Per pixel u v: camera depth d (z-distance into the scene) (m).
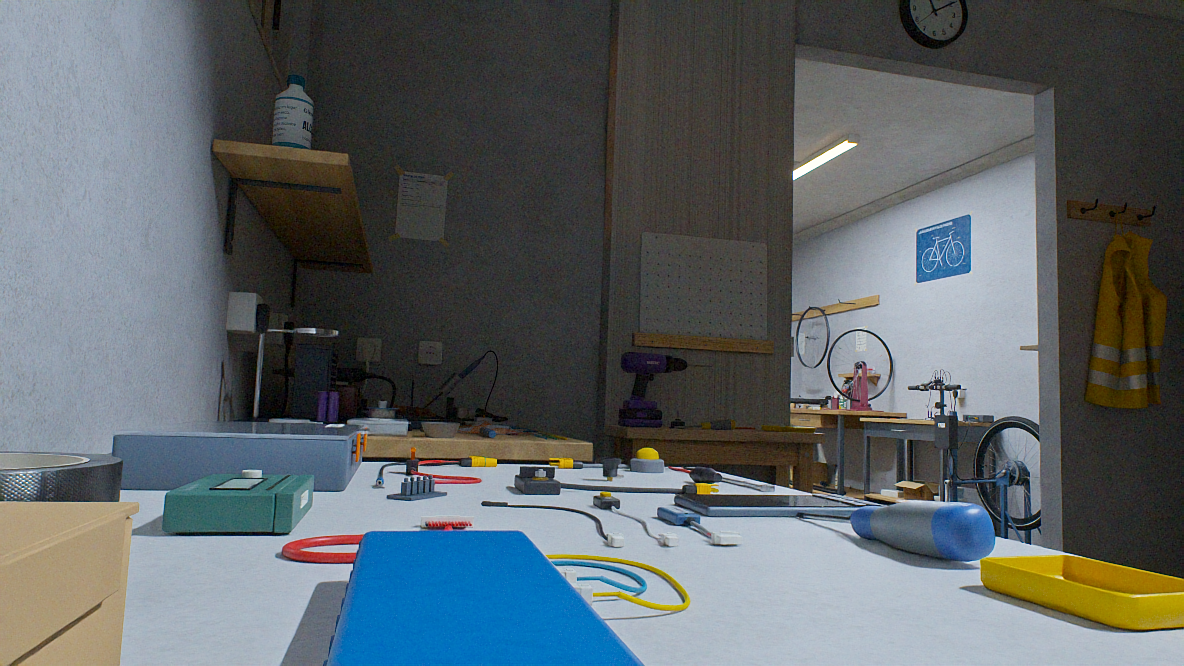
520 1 2.530
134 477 0.591
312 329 1.269
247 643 0.241
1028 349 3.222
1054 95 3.043
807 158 5.354
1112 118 3.106
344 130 2.358
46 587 0.149
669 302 2.451
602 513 0.560
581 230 2.519
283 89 1.724
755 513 0.568
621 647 0.179
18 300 0.615
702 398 2.469
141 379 0.915
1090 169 3.057
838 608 0.311
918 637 0.274
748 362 2.518
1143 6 3.171
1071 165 3.036
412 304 2.367
